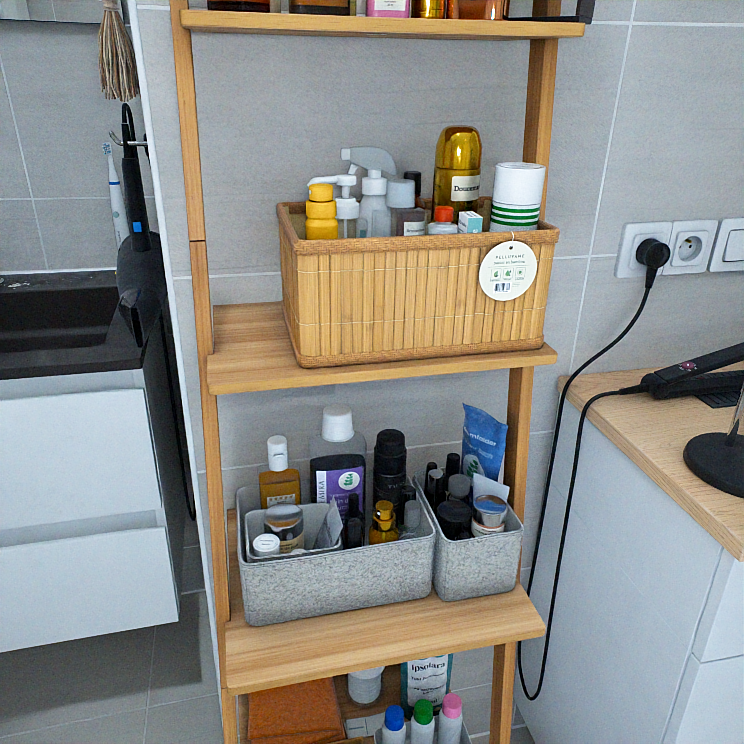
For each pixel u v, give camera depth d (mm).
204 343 699
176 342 853
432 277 660
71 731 1381
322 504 848
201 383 709
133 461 1019
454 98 803
